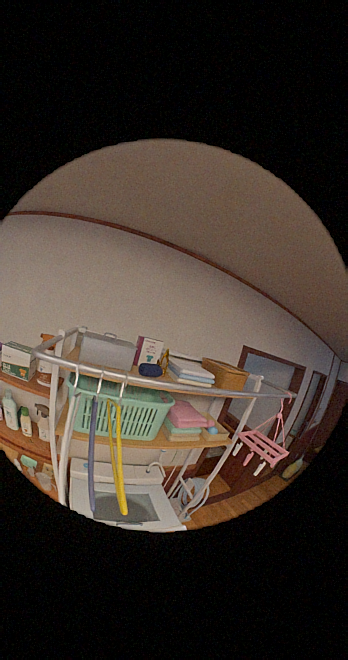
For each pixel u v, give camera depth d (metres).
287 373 1.707
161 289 0.888
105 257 0.784
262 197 0.330
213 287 0.975
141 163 0.325
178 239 0.801
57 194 0.482
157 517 0.538
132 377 0.317
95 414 0.281
